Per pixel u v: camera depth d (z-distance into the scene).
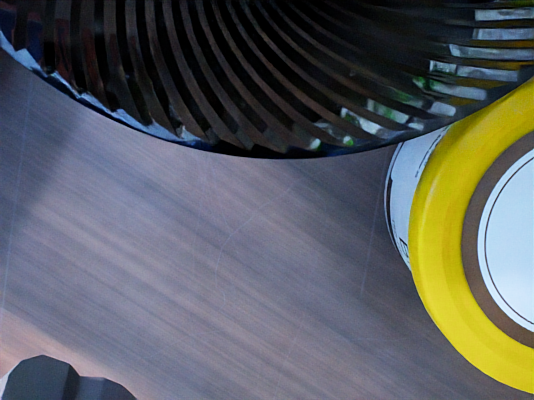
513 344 0.158
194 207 0.200
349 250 0.205
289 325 0.208
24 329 0.203
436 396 0.214
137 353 0.206
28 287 0.201
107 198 0.198
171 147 0.196
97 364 0.206
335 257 0.205
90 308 0.203
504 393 0.215
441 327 0.155
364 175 0.201
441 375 0.213
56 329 0.203
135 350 0.206
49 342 0.204
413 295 0.208
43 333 0.203
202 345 0.207
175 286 0.203
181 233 0.201
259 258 0.203
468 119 0.151
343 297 0.207
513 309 0.157
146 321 0.205
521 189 0.152
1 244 0.198
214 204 0.200
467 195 0.152
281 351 0.209
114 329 0.204
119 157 0.196
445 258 0.153
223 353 0.208
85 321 0.204
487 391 0.215
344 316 0.208
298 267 0.205
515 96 0.147
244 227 0.202
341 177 0.201
